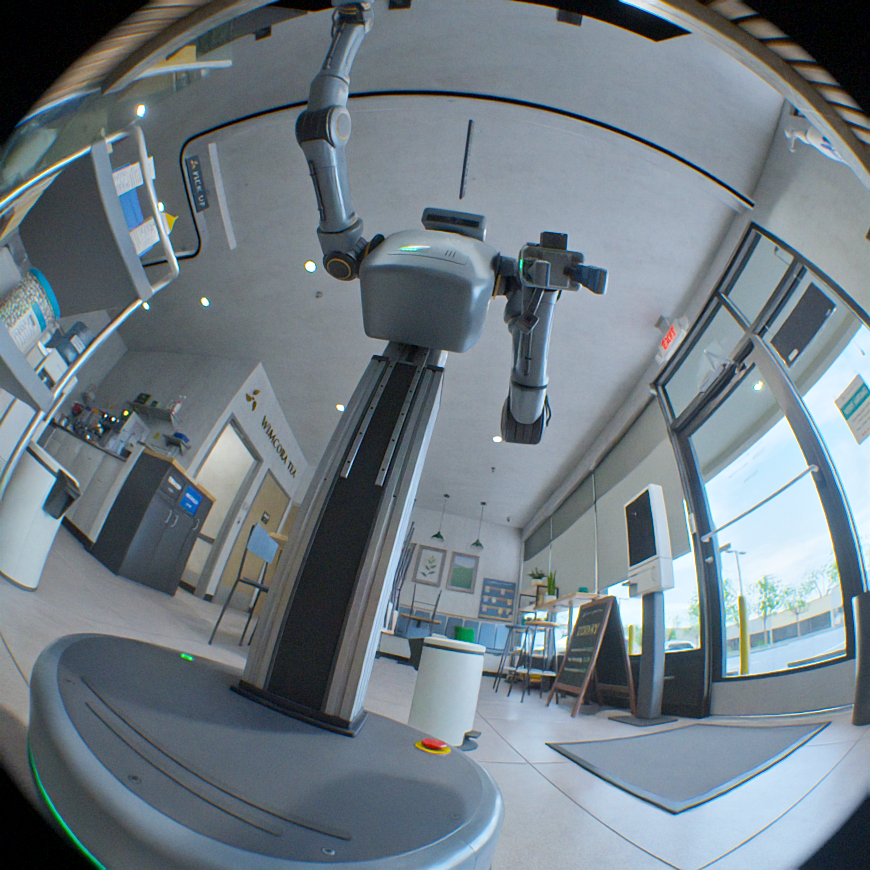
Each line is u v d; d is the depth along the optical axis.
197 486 2.306
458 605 5.306
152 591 1.721
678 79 0.580
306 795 0.127
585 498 3.655
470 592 5.428
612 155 1.273
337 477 0.483
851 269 0.433
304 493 5.377
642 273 1.919
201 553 3.284
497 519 6.086
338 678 0.326
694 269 1.720
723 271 1.503
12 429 0.608
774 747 0.336
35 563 0.366
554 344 2.701
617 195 1.499
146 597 1.411
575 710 1.516
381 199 1.860
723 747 0.526
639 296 2.085
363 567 0.413
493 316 2.600
